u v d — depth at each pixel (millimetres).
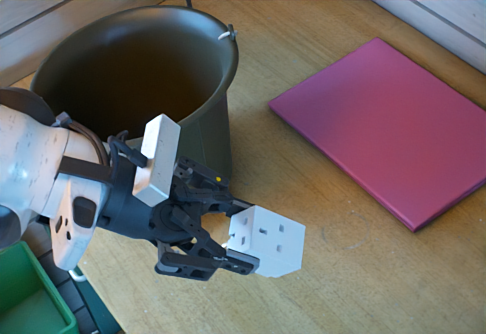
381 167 1395
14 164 825
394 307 1230
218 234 1381
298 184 1423
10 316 2059
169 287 1327
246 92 1599
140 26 1429
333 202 1383
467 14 1477
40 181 835
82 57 1417
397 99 1495
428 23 1596
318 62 1620
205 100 1478
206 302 1295
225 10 1784
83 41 1413
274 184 1432
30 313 2055
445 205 1319
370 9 1702
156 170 823
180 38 1424
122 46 1444
